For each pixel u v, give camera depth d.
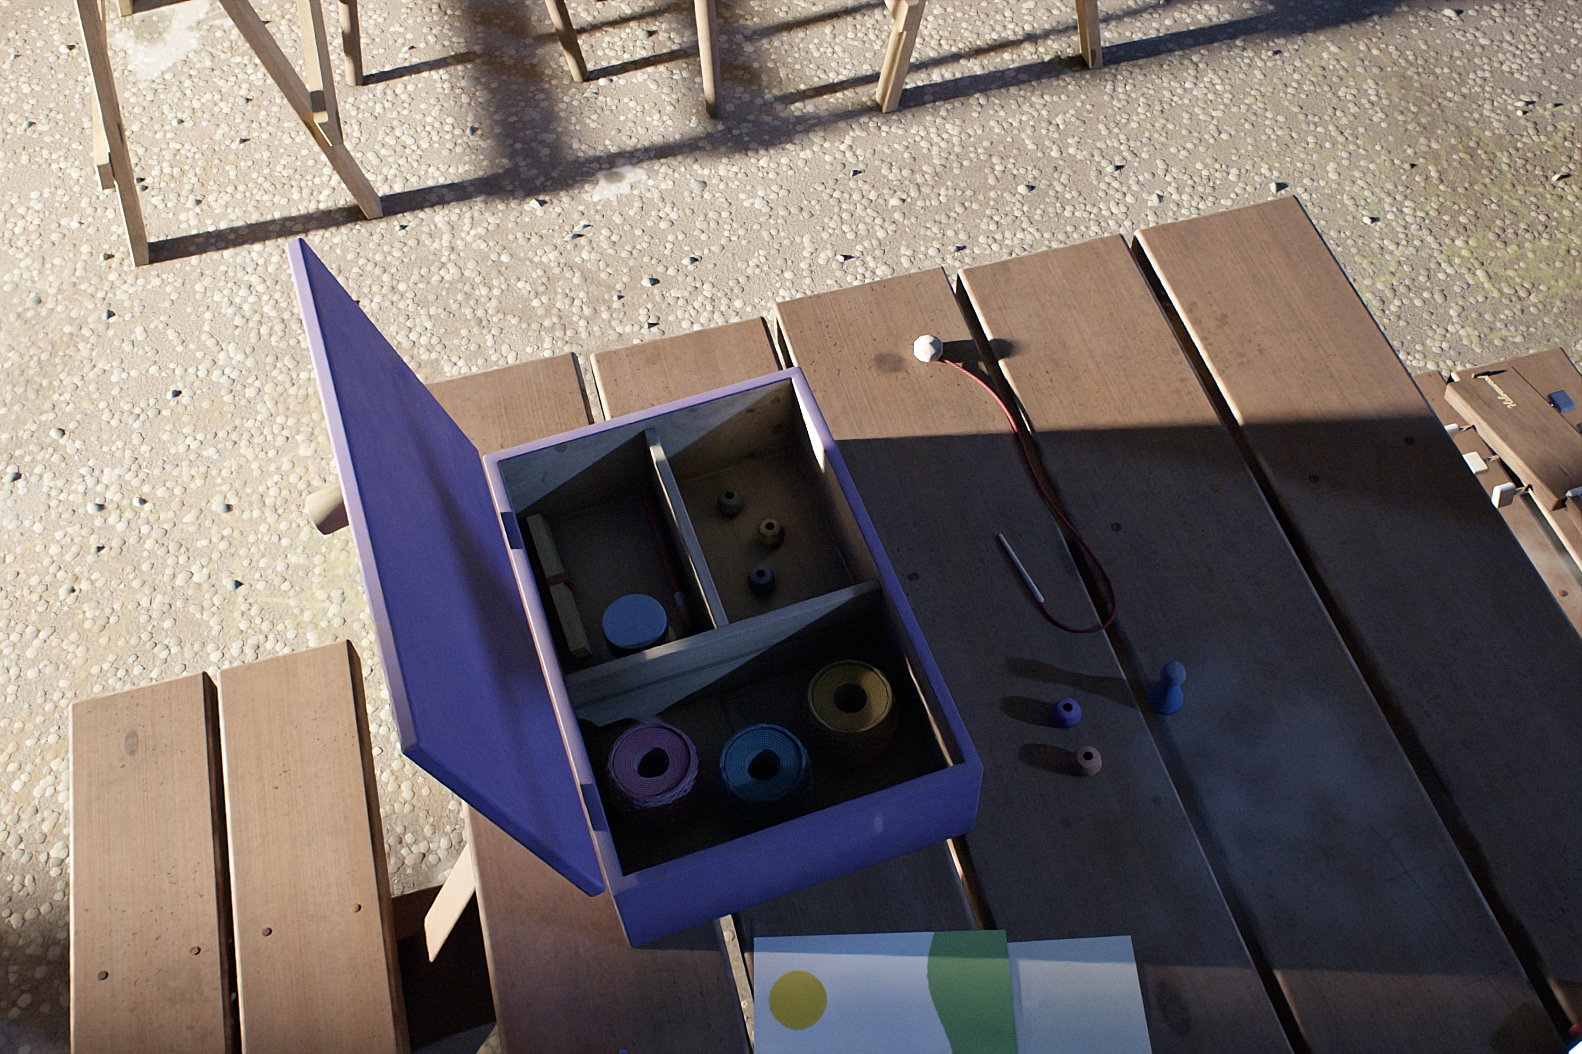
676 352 1.190
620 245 2.278
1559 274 2.194
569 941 0.936
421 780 1.812
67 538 2.016
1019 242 2.259
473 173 2.370
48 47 2.556
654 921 0.910
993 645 1.040
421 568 0.783
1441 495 1.097
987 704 1.016
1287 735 0.998
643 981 0.921
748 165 2.363
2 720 1.872
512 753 0.794
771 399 1.075
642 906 0.887
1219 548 1.078
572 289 2.233
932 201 2.310
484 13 2.577
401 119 2.440
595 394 2.125
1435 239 2.238
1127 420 1.142
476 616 0.842
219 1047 1.208
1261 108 2.399
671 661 0.965
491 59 2.513
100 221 2.333
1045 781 0.985
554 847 0.795
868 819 0.897
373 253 2.283
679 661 0.968
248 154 2.405
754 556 1.078
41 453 2.094
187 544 2.006
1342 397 1.148
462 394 1.173
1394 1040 0.891
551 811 0.817
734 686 1.016
